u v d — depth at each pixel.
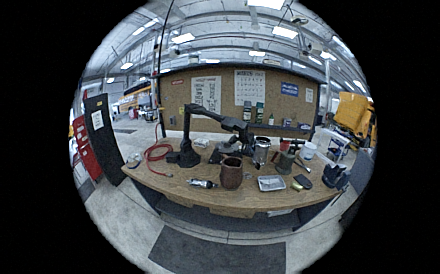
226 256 0.539
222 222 0.815
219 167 0.714
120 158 1.284
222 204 0.439
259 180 0.581
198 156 0.823
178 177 0.600
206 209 0.961
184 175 0.622
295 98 0.776
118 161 1.225
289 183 0.525
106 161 0.929
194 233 0.799
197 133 3.724
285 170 0.603
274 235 0.710
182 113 1.033
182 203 0.950
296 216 0.725
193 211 0.920
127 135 3.586
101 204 0.539
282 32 2.352
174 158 0.729
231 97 0.894
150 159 0.727
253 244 0.657
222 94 0.895
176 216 0.823
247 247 0.629
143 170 0.609
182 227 0.848
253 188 0.529
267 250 0.541
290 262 0.275
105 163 0.900
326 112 4.476
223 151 0.713
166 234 0.697
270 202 0.426
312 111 0.776
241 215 0.825
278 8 0.902
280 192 0.475
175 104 1.004
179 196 0.472
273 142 3.039
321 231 0.448
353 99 1.393
